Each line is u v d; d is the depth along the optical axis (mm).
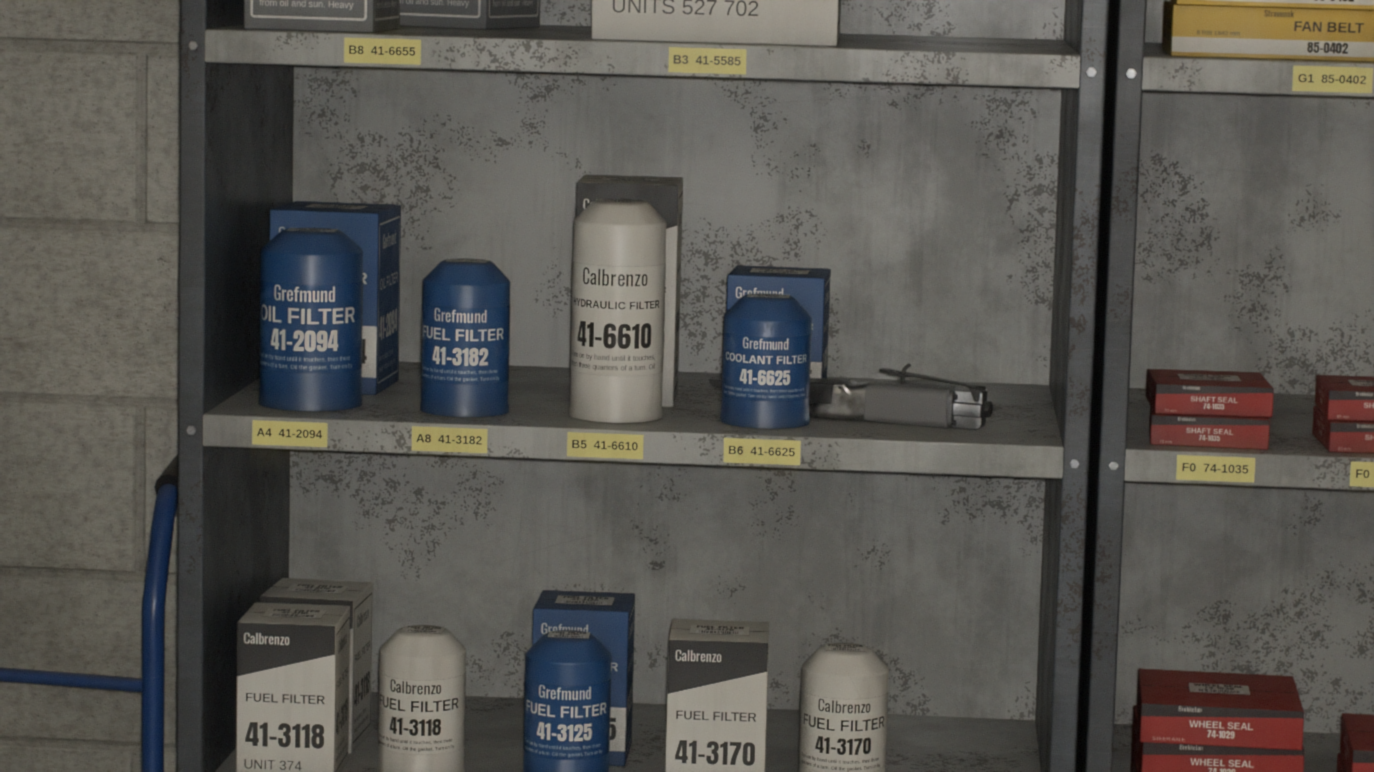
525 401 3449
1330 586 3690
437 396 3330
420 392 3494
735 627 3395
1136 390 3656
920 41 3452
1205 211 3644
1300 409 3543
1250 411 3266
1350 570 3686
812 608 3737
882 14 3641
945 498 3709
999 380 3686
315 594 3505
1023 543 3709
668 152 3679
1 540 3805
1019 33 3632
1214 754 3313
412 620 3773
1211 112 3629
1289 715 3293
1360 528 3679
